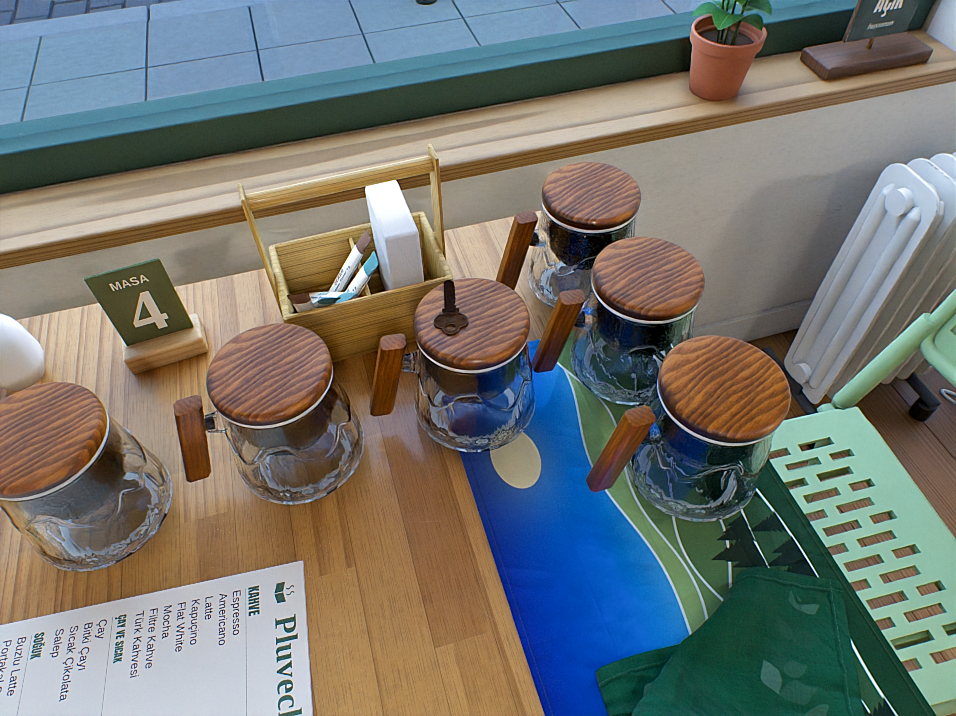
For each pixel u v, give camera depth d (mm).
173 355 628
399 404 601
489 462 562
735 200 1251
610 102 1086
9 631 481
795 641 467
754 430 433
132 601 493
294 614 484
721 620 464
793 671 454
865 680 452
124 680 459
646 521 526
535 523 527
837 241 1437
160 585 503
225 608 488
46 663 467
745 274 1431
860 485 1371
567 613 483
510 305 506
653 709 418
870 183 1325
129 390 617
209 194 957
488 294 514
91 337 658
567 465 558
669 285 516
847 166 1269
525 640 472
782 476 888
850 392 970
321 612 488
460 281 523
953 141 1303
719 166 1175
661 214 1223
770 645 463
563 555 510
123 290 577
